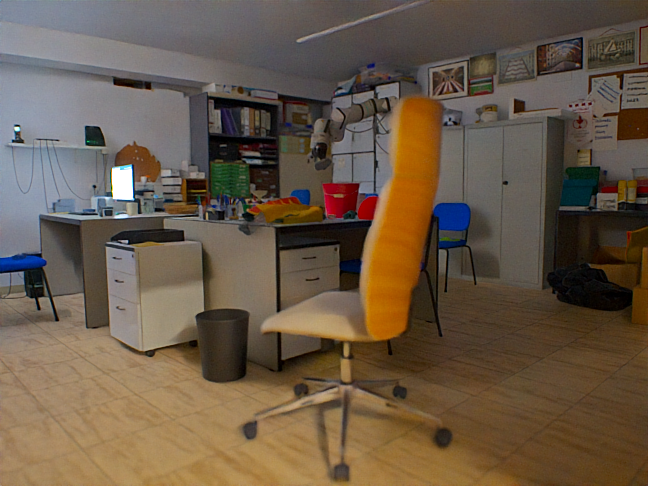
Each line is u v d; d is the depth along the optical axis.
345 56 5.539
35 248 4.749
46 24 4.298
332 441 1.861
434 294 3.493
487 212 4.987
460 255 5.242
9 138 4.536
